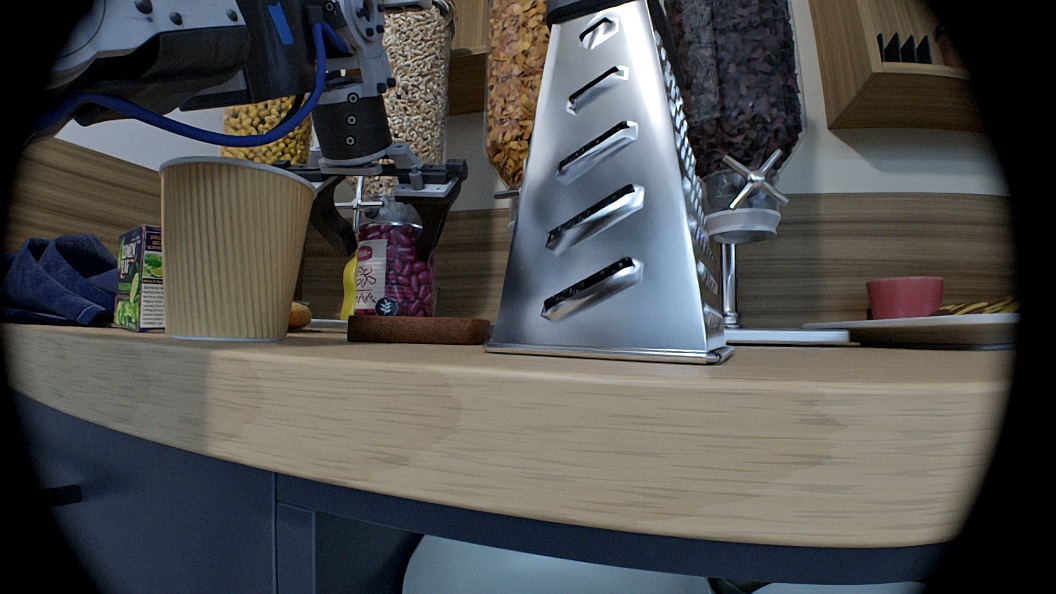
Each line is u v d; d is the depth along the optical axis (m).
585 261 0.177
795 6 0.783
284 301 0.248
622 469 0.107
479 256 0.915
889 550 0.102
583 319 0.173
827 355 0.232
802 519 0.094
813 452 0.095
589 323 0.172
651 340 0.159
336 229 0.395
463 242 0.929
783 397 0.098
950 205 0.661
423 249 0.381
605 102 0.184
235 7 0.170
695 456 0.103
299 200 0.249
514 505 0.115
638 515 0.105
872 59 0.563
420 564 0.213
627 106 0.179
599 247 0.175
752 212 0.472
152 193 0.690
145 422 0.161
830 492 0.093
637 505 0.105
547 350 0.174
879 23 0.720
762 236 0.523
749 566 0.113
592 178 0.182
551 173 0.192
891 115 0.672
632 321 0.164
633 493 0.106
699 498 0.101
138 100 0.169
